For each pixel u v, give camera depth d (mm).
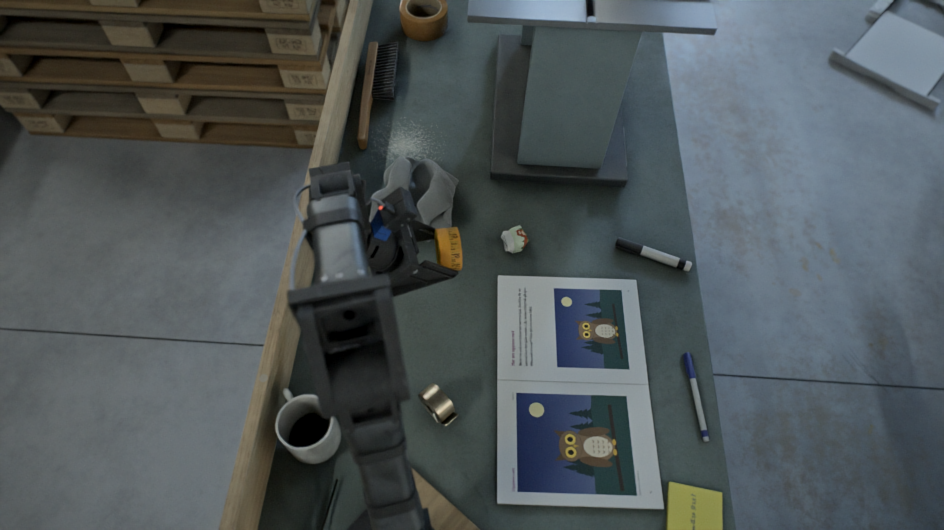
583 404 988
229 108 2317
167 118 2312
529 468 936
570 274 1115
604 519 906
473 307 1079
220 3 1952
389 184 1120
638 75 1378
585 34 945
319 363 583
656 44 1431
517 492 918
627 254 1139
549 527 899
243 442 854
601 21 911
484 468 940
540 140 1145
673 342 1051
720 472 942
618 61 984
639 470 937
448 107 1320
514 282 1091
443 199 1089
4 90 2226
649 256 1124
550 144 1152
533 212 1184
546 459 943
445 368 1021
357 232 679
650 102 1336
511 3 929
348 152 1252
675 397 1001
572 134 1127
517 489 920
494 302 1084
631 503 912
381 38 1427
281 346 949
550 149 1163
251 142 2426
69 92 2347
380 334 615
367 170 1230
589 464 940
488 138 1277
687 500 913
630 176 1232
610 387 1003
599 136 1127
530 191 1209
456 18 1467
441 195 1089
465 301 1084
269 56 2058
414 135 1278
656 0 938
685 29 911
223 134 2444
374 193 1124
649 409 985
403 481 686
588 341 1040
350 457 945
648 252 1122
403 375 601
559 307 1069
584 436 962
